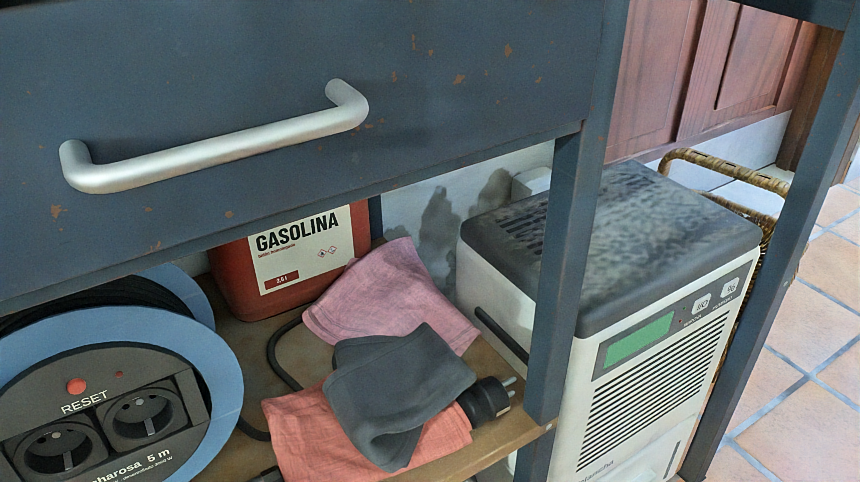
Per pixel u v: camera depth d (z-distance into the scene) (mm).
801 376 1128
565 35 319
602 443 689
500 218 677
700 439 896
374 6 253
